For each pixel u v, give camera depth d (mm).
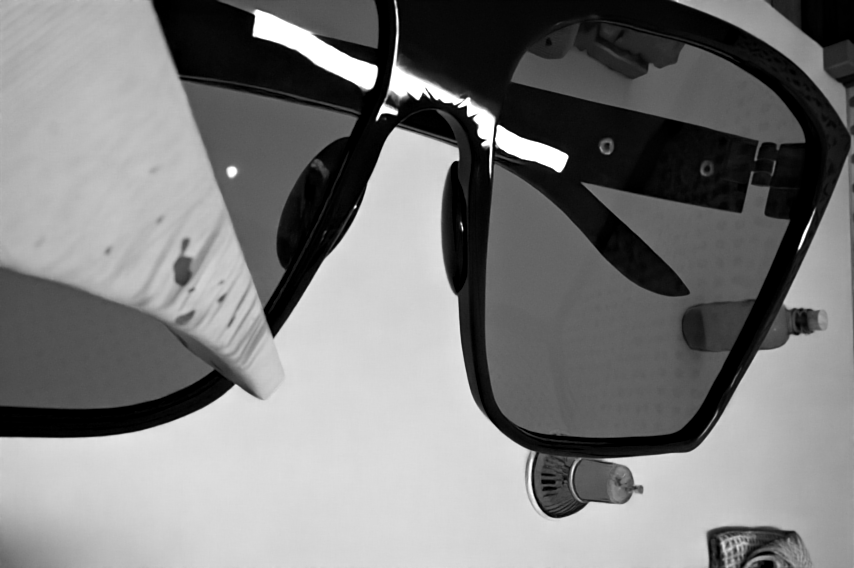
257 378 66
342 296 381
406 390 401
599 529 489
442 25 72
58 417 73
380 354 392
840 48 770
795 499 658
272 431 350
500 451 440
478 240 81
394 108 72
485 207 80
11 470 281
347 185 73
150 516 311
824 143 108
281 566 346
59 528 289
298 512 354
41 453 288
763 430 634
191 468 324
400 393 398
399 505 391
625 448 106
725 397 116
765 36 705
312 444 362
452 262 83
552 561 459
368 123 72
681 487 552
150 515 311
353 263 387
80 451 297
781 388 661
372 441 384
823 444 702
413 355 406
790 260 114
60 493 291
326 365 371
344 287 382
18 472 283
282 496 350
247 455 341
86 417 74
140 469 311
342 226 75
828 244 750
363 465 379
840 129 108
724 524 583
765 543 584
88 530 296
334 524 366
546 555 456
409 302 408
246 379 65
